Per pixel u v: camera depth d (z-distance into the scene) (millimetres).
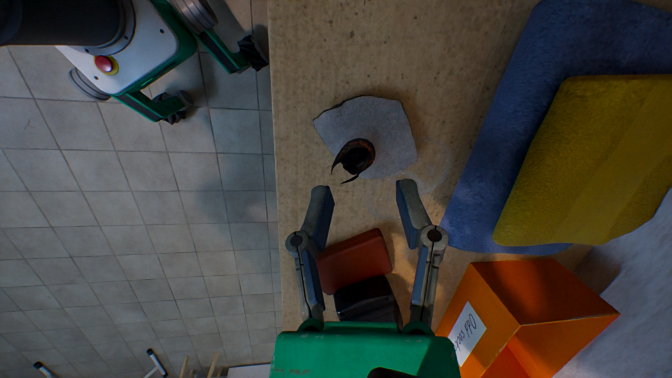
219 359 1921
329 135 202
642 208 211
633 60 174
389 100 194
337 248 270
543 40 171
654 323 303
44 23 363
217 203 1221
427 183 261
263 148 1113
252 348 1910
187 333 1702
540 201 192
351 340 96
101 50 534
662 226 297
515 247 265
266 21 878
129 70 565
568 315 279
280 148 218
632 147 177
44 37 382
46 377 1723
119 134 997
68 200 1104
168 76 920
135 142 1021
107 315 1503
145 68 567
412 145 217
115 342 1643
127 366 1795
